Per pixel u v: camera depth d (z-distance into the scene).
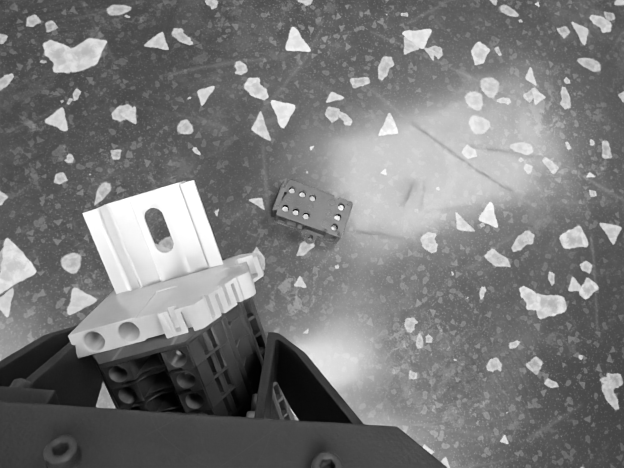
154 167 0.406
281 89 0.432
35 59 0.413
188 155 0.411
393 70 0.447
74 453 0.067
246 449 0.073
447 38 0.460
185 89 0.422
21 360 0.125
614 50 0.479
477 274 0.417
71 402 0.126
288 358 0.138
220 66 0.430
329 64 0.441
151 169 0.405
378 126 0.435
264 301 0.394
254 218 0.406
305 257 0.404
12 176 0.392
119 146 0.406
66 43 0.419
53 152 0.399
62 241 0.386
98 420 0.075
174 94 0.420
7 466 0.067
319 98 0.434
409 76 0.448
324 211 0.388
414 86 0.446
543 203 0.437
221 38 0.435
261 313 0.392
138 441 0.072
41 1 0.424
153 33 0.429
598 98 0.465
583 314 0.421
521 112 0.453
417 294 0.408
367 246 0.412
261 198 0.410
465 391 0.397
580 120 0.458
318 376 0.126
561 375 0.408
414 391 0.392
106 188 0.398
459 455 0.386
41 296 0.376
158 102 0.417
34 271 0.379
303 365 0.131
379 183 0.424
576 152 0.451
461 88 0.451
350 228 0.413
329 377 0.387
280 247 0.404
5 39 0.414
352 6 0.456
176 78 0.423
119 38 0.425
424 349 0.400
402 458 0.073
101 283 0.383
